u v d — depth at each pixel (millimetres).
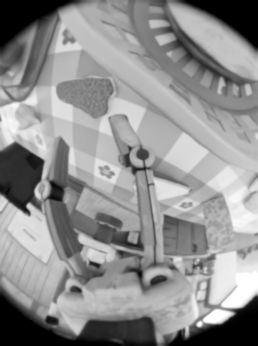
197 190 182
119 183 233
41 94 109
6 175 510
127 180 217
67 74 85
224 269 1201
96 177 242
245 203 154
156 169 174
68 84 88
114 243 987
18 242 711
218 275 1084
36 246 860
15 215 940
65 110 131
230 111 62
